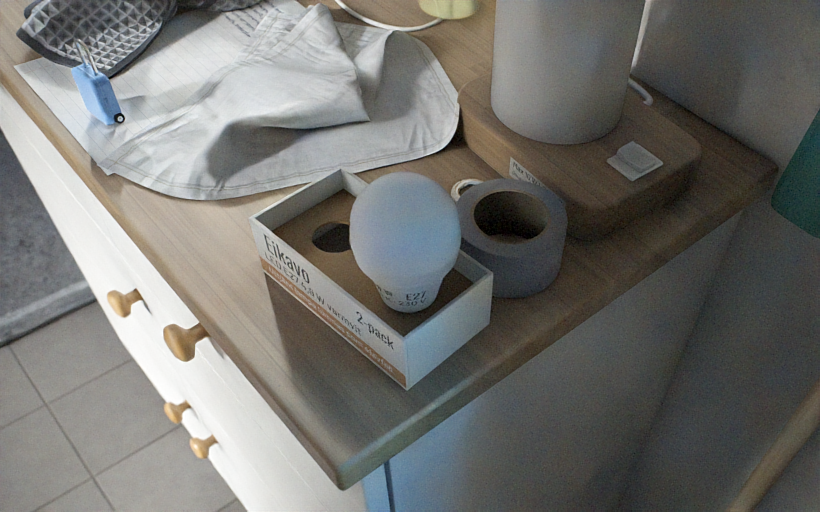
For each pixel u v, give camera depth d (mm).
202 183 508
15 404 1368
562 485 778
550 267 467
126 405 1386
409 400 420
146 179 512
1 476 1280
